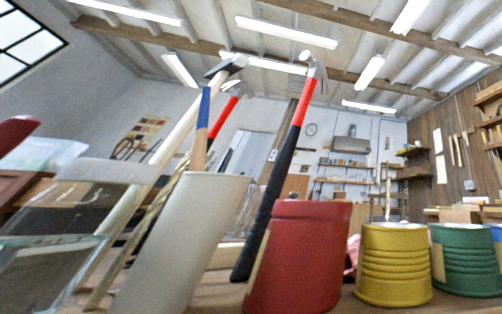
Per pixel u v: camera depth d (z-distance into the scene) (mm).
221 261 294
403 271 213
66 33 3086
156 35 3403
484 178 2044
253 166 6878
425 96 4779
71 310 174
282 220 214
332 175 4679
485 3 2822
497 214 1170
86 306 174
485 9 2907
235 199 219
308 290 182
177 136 304
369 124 5870
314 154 4893
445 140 2767
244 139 6785
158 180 3426
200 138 245
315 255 198
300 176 3156
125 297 158
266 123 4930
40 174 1140
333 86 4967
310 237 204
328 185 4613
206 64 4113
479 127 2115
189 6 3018
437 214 1899
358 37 3475
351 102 4919
